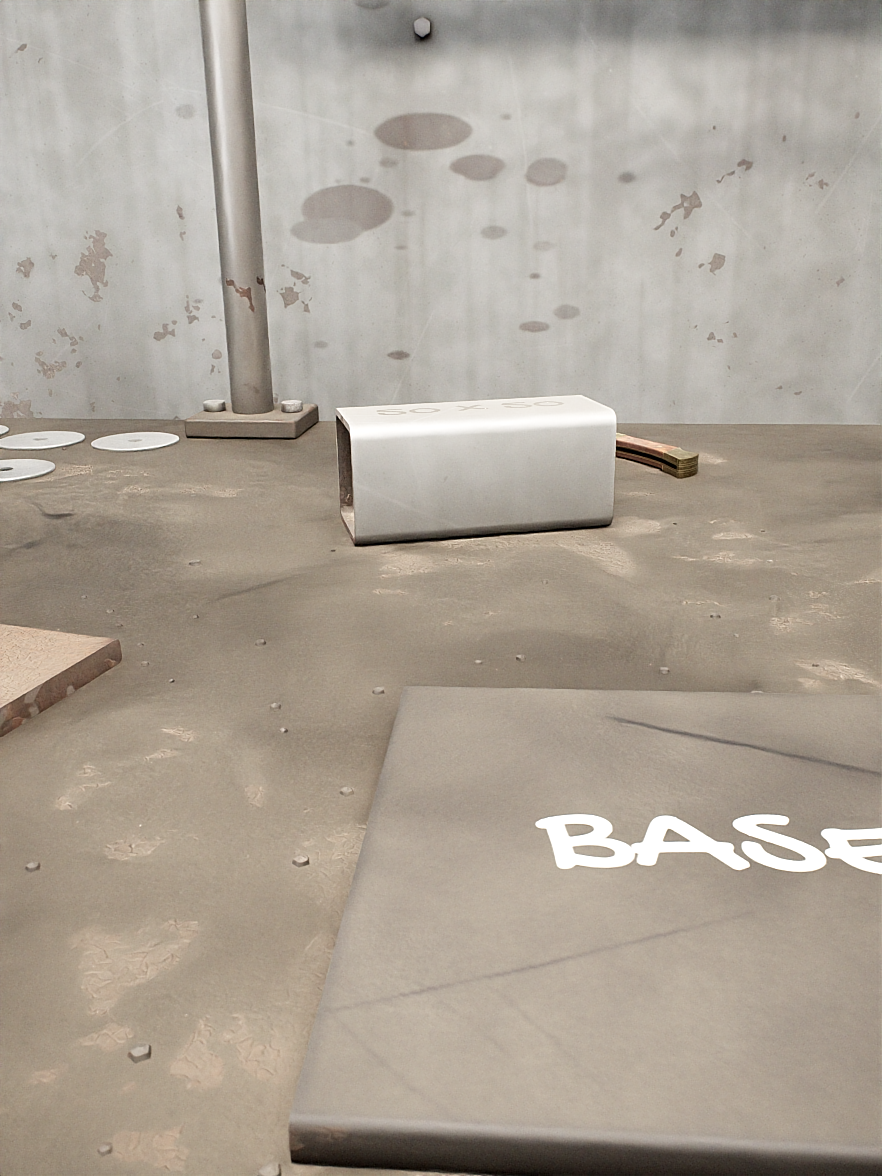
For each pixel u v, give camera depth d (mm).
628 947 188
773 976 181
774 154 707
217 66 609
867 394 748
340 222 758
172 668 328
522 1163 152
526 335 766
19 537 465
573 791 239
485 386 781
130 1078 173
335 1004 176
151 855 232
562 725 269
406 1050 166
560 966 184
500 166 732
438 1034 169
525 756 254
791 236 722
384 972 183
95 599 388
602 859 213
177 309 794
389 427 430
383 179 745
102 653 324
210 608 377
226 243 640
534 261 749
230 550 442
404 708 280
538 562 420
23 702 293
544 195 734
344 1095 158
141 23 734
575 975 182
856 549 428
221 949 202
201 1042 180
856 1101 156
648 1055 164
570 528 464
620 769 248
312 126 740
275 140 746
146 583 404
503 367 775
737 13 684
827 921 194
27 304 808
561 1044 167
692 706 278
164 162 761
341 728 288
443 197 743
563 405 461
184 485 550
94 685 317
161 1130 163
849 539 441
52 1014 187
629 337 757
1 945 205
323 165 747
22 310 810
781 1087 158
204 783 261
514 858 215
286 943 204
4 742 284
